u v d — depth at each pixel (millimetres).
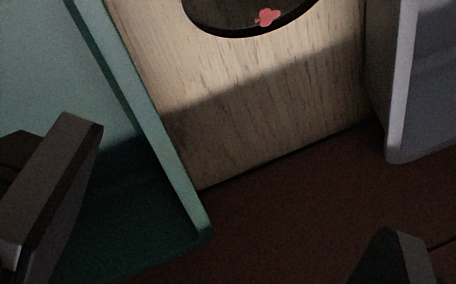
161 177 410
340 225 419
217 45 346
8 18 280
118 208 406
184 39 334
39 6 281
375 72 375
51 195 87
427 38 400
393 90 332
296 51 372
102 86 336
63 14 290
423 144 398
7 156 98
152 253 392
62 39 301
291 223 426
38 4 280
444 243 406
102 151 379
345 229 417
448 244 401
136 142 383
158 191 407
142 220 401
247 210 436
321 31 366
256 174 446
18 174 88
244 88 383
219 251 426
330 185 433
